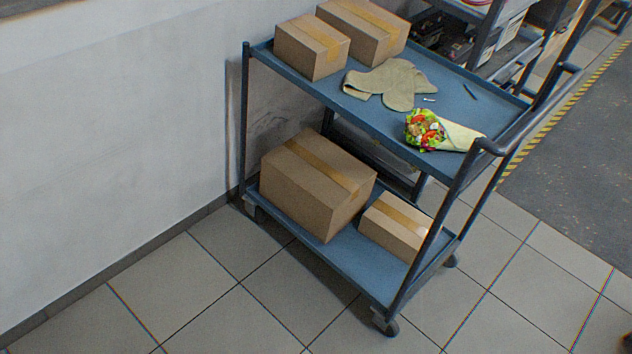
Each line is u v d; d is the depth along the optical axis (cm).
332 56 132.5
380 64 145.1
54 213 131.4
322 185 165.0
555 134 259.5
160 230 173.5
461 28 220.3
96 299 161.1
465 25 222.9
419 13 217.6
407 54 151.3
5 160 111.2
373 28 139.9
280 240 187.7
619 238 211.2
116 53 117.3
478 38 149.3
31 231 128.9
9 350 146.1
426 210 208.8
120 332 154.3
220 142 170.5
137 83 127.4
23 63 101.5
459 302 178.3
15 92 103.8
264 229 190.4
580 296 187.2
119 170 140.7
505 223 209.4
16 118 107.3
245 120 156.8
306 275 178.1
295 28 134.2
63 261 144.8
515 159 240.9
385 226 168.7
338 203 160.1
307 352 157.5
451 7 150.8
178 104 143.6
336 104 124.7
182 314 161.2
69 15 103.1
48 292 147.5
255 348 156.2
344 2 149.0
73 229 140.3
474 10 149.1
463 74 145.4
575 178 236.1
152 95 133.8
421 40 195.8
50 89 109.5
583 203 224.2
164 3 119.5
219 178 183.3
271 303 168.3
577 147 253.9
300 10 162.1
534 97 249.4
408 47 154.4
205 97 150.9
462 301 178.8
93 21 108.0
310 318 166.1
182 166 162.0
